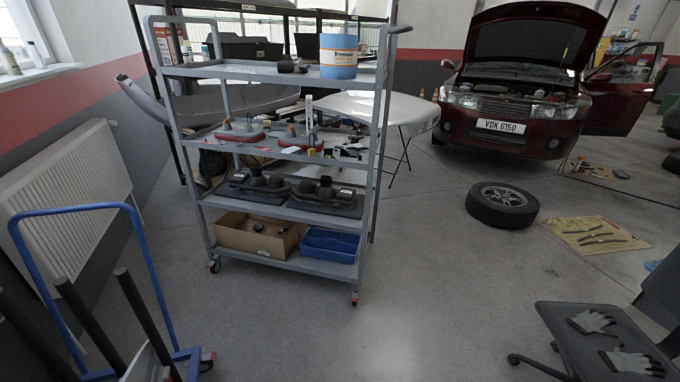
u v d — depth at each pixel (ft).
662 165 14.252
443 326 6.112
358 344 5.694
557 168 13.725
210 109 8.706
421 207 10.231
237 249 6.943
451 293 6.895
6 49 4.824
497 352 5.654
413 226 9.214
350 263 6.646
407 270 7.507
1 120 4.513
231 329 5.876
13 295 4.297
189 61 8.294
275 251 6.598
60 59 6.629
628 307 6.722
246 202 6.244
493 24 11.506
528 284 7.234
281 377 5.107
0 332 2.630
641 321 6.399
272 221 7.933
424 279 7.255
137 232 3.996
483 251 8.274
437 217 9.713
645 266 7.917
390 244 8.397
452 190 11.422
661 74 28.583
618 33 26.292
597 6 24.485
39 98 5.417
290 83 4.354
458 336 5.922
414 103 10.368
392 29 3.699
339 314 6.277
